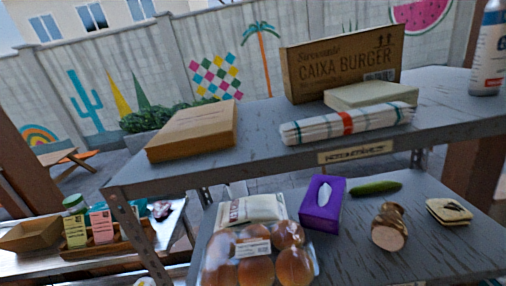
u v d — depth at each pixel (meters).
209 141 0.425
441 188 0.741
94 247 0.684
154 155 0.433
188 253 1.094
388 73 0.574
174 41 4.752
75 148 4.075
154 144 0.430
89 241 0.691
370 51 0.550
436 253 0.551
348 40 0.537
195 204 3.028
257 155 0.377
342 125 0.369
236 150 0.412
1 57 4.871
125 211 0.397
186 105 4.946
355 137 0.366
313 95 0.591
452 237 0.580
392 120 0.366
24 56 4.809
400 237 0.547
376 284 0.514
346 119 0.367
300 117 0.506
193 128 0.476
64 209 1.095
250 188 3.111
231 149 0.421
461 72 0.574
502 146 0.888
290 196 0.856
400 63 0.565
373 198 0.761
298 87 0.580
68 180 4.660
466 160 0.950
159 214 0.789
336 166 3.181
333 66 0.562
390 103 0.385
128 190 0.382
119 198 0.385
